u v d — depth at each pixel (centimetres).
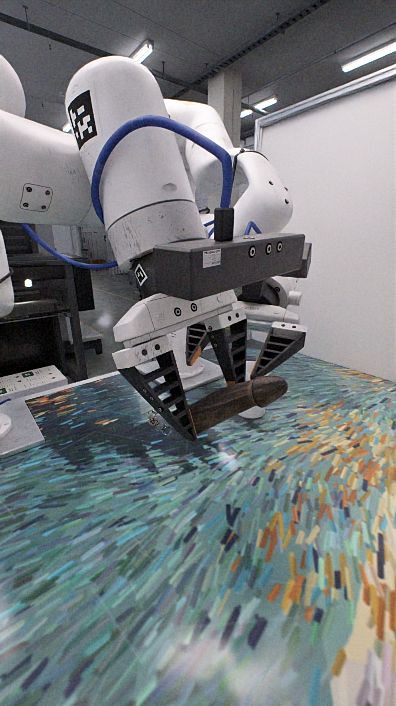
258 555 37.7
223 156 16.1
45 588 34.3
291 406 71.7
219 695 26.1
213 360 100.1
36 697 26.1
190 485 48.7
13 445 56.9
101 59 19.9
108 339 382.3
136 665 28.0
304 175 91.0
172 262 15.5
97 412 69.9
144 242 21.2
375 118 74.1
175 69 535.4
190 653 28.8
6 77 29.4
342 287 89.2
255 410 66.1
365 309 85.5
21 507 44.9
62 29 432.8
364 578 35.0
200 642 29.6
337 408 70.7
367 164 77.5
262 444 58.4
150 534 40.6
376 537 39.9
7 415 66.9
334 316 93.0
